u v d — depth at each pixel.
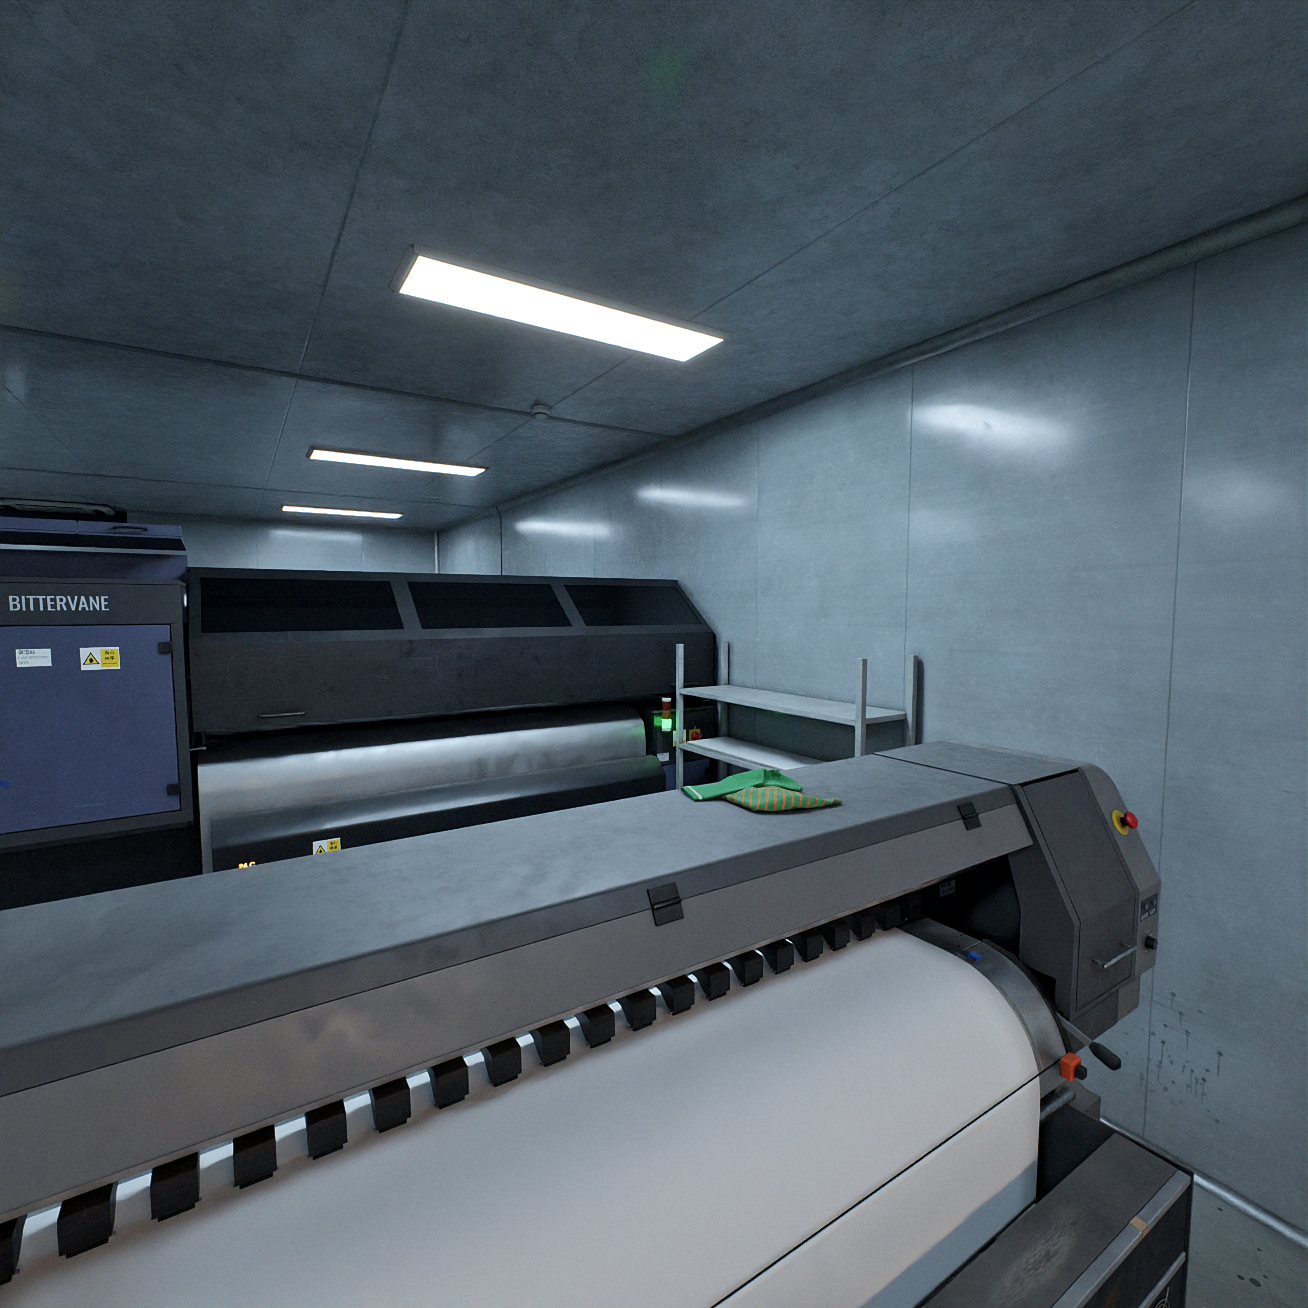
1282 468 1.832
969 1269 1.053
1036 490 2.389
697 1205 0.919
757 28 1.238
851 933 1.557
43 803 2.358
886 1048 1.193
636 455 4.642
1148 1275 1.154
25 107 1.430
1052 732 2.378
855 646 3.112
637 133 1.511
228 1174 0.896
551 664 3.378
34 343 2.699
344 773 2.923
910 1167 1.098
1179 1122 2.102
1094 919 1.416
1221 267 1.924
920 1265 1.125
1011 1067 1.280
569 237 1.934
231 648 2.632
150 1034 0.645
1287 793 1.852
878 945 1.503
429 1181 0.884
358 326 2.542
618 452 4.602
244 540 7.954
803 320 2.494
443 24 1.228
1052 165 1.622
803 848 1.123
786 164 1.617
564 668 3.419
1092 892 1.442
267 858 2.598
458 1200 0.858
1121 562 2.172
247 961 0.740
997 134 1.516
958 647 2.672
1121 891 1.495
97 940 0.788
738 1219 0.931
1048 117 1.463
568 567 5.693
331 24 1.228
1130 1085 2.215
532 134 1.514
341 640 2.849
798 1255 0.960
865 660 2.630
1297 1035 1.856
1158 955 2.131
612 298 2.315
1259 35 1.254
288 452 4.587
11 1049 0.598
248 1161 0.865
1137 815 2.164
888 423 2.906
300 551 8.280
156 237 1.931
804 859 1.113
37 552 2.803
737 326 2.547
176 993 0.679
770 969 1.402
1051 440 2.339
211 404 3.508
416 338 2.655
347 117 1.460
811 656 3.351
